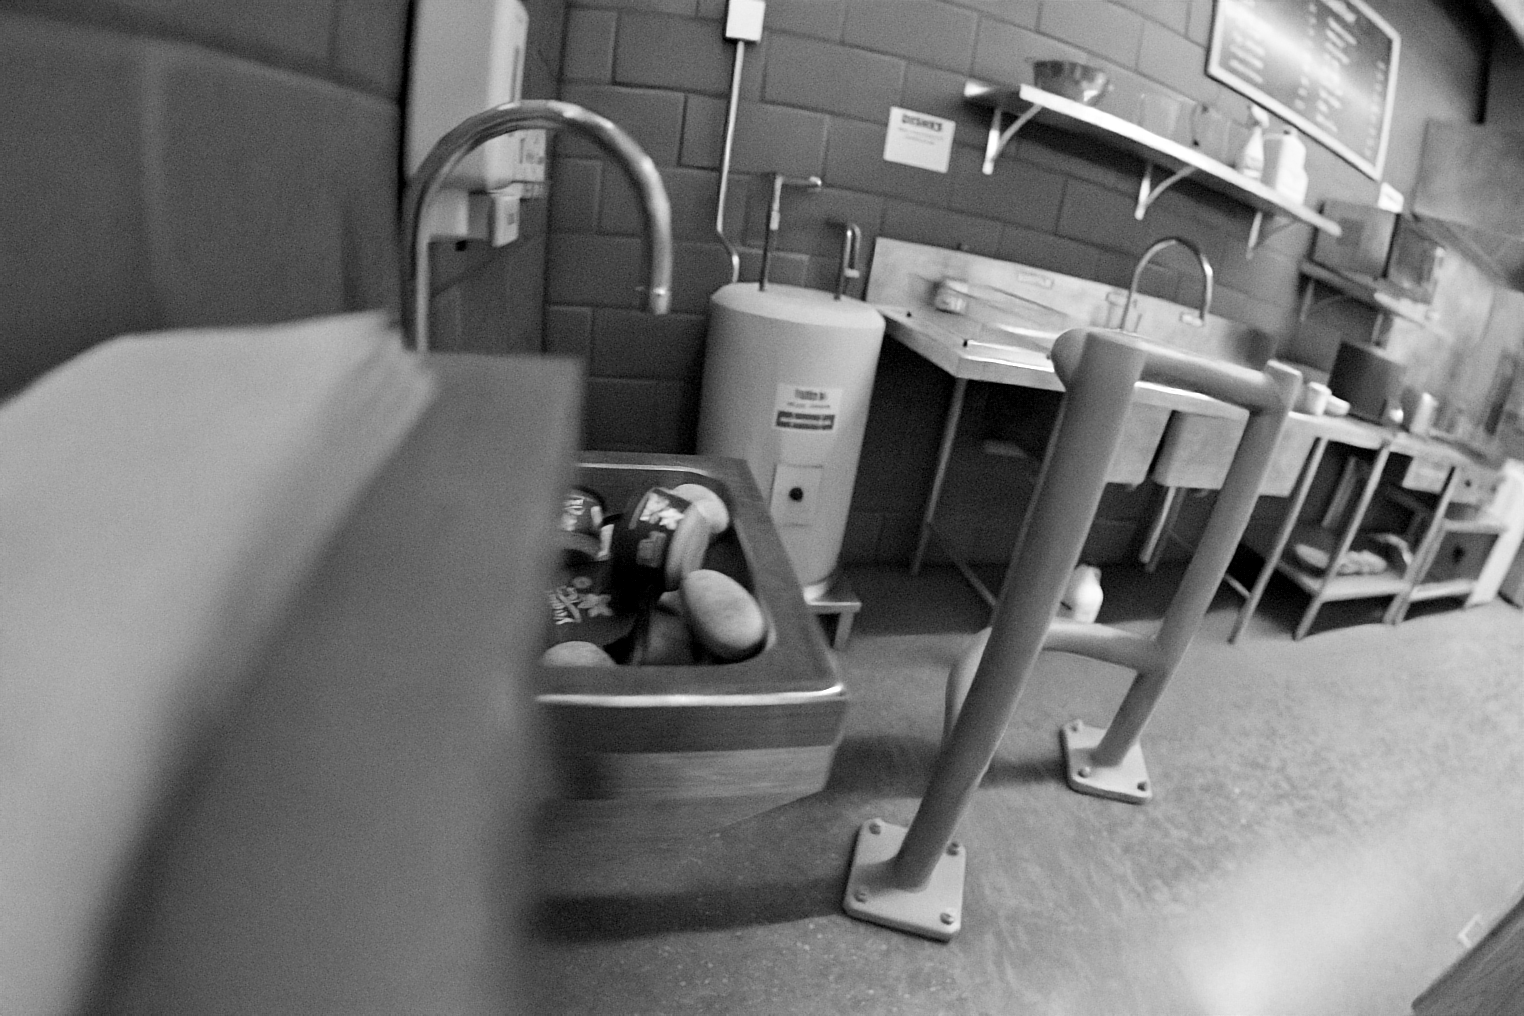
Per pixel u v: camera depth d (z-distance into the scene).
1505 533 2.472
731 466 0.777
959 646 1.975
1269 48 1.683
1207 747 1.622
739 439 1.603
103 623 0.059
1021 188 1.841
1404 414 2.128
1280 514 2.748
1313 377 2.379
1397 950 0.942
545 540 0.143
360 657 0.093
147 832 0.056
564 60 1.475
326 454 0.136
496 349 1.104
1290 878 1.187
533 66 1.113
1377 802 1.392
